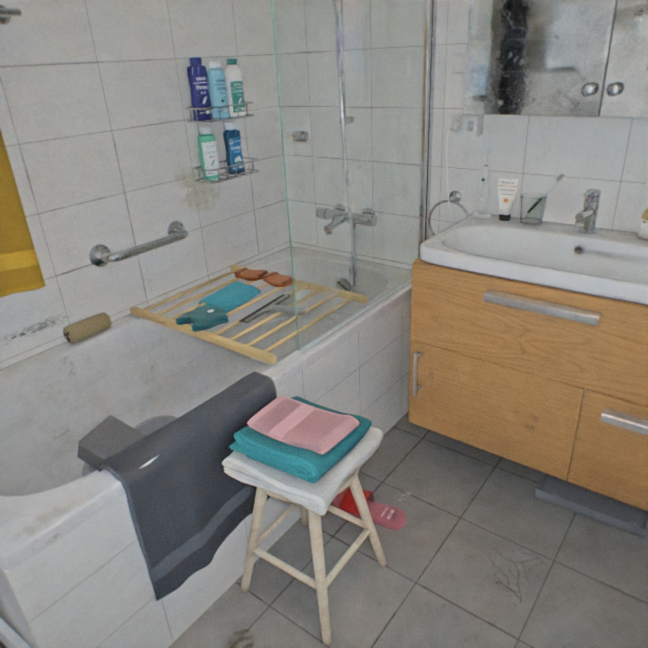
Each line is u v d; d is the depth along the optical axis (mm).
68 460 1787
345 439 1319
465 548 1679
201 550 1394
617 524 1709
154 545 1279
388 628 1457
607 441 1506
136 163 1853
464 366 1700
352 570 1627
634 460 1479
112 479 1182
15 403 1623
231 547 1557
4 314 1620
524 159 1805
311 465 1224
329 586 1581
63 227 1702
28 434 1668
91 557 1166
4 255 1489
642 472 1478
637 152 1603
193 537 1367
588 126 1655
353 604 1525
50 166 1627
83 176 1715
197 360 2176
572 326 1443
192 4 1881
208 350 2214
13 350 1666
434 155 1991
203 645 1437
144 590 1317
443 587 1560
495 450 1750
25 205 1596
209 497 1388
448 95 1877
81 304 1811
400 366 2172
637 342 1358
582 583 1550
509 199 1830
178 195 2021
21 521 1083
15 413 1626
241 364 2362
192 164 2039
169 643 1437
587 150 1681
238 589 1586
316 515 1333
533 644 1398
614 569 1586
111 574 1222
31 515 1096
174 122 1934
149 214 1940
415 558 1655
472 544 1692
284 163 1393
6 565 1015
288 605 1532
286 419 1390
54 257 1701
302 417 1395
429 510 1826
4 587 1083
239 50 2090
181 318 1795
